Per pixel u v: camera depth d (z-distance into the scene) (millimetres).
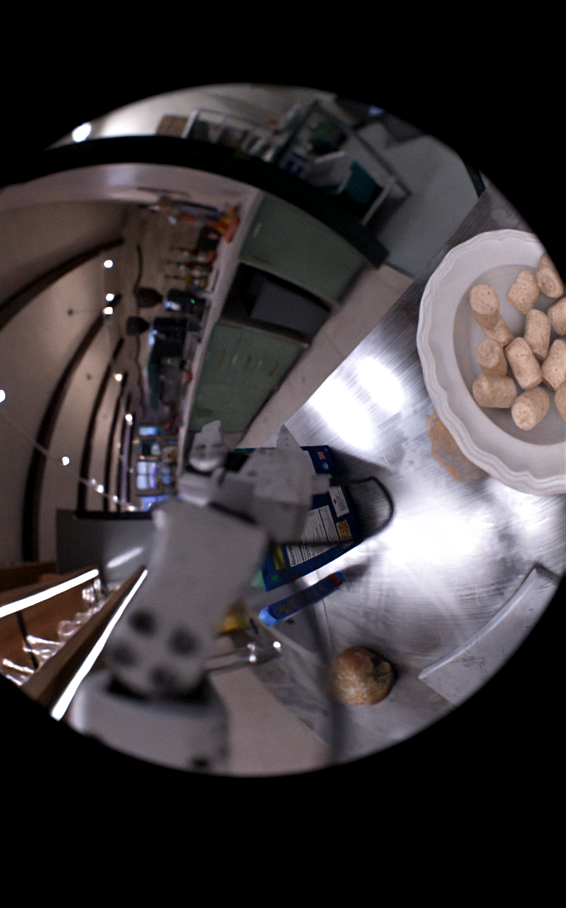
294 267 828
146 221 2172
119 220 1839
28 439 1173
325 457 212
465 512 75
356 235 580
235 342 1286
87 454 2977
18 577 238
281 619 130
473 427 64
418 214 334
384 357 151
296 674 187
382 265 723
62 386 1930
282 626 294
